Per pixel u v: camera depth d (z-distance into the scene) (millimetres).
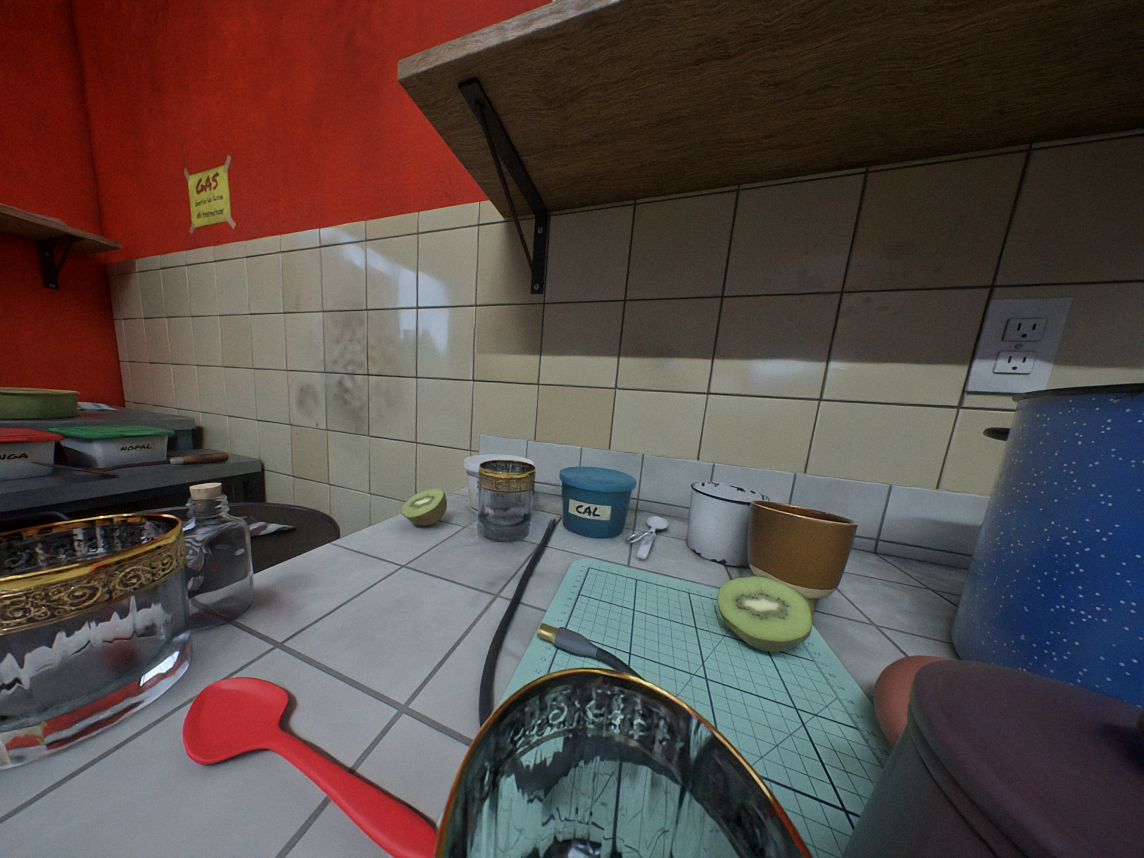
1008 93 302
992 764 62
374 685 182
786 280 445
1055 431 189
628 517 492
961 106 317
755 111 338
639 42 282
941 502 396
